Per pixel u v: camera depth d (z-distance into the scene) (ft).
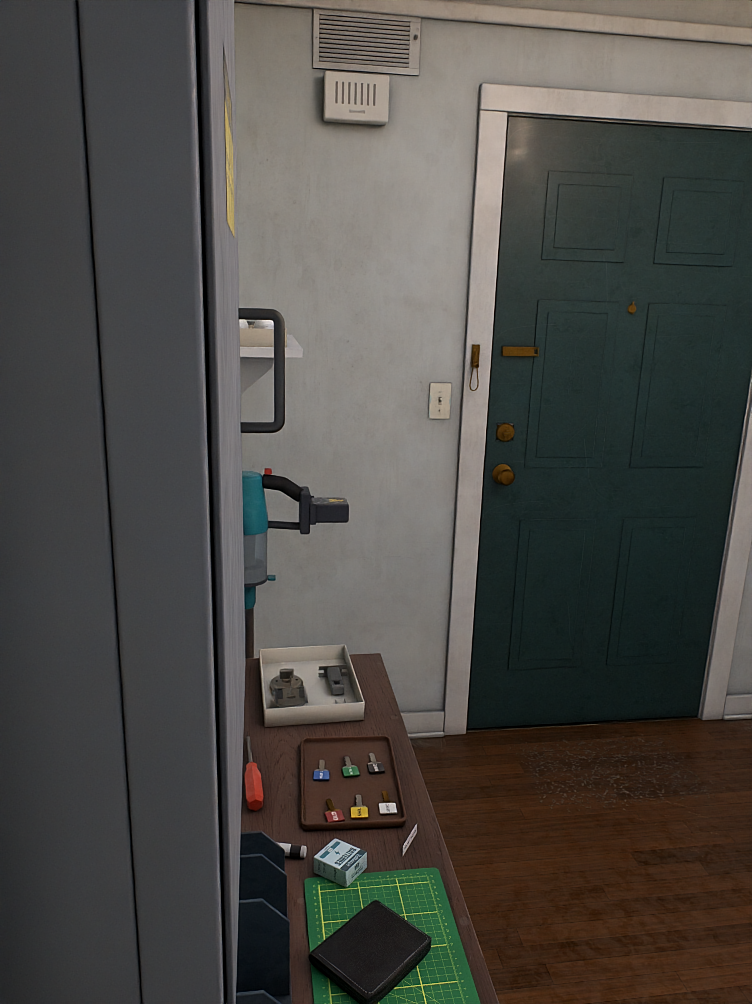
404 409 8.082
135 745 0.871
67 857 0.896
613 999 5.774
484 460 8.400
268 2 6.861
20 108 0.690
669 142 7.763
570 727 9.399
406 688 8.964
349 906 3.129
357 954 2.833
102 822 0.891
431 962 2.879
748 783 8.411
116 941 0.937
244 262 7.463
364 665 5.163
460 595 8.684
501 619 8.915
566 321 8.076
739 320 8.376
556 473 8.534
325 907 3.120
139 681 0.852
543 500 8.597
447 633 8.853
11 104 0.688
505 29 7.257
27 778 0.862
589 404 8.358
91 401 0.765
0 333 0.736
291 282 7.576
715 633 9.334
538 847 7.340
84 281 0.735
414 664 8.896
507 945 6.224
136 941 0.944
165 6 0.685
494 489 8.476
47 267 0.727
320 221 7.466
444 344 7.962
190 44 0.698
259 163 7.249
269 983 2.694
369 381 7.949
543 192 7.710
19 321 0.736
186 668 0.856
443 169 7.506
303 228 7.460
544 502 8.605
